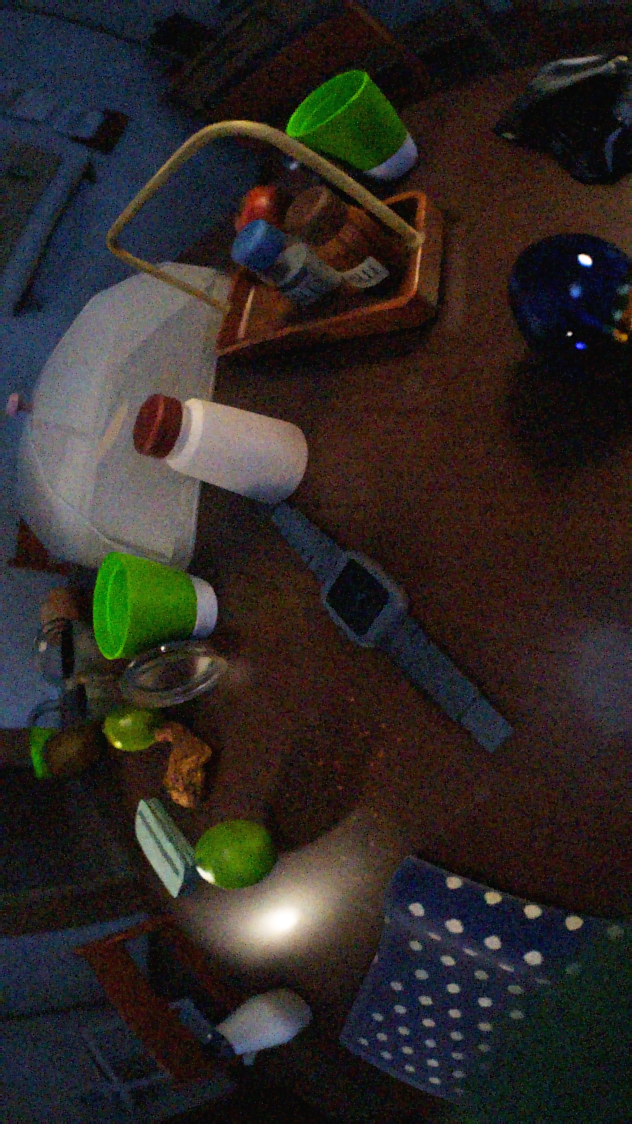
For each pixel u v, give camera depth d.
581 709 0.148
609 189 0.135
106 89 1.150
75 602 0.607
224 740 0.325
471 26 0.629
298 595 0.284
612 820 0.124
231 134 0.140
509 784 0.165
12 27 0.614
